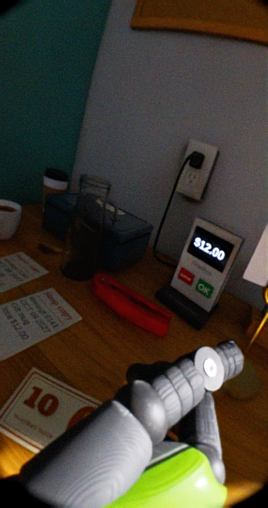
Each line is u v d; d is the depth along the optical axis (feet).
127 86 2.033
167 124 1.894
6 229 1.302
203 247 1.289
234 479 0.579
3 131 1.722
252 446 0.697
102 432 0.196
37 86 1.794
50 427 0.576
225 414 0.795
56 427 0.582
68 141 2.327
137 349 0.958
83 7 1.766
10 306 0.913
